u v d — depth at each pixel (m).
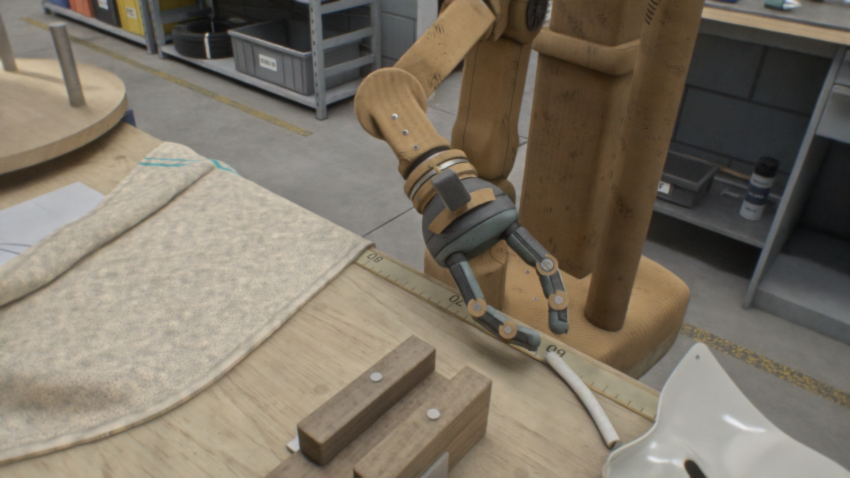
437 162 0.515
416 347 0.450
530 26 0.668
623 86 0.789
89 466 0.422
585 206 0.871
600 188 0.860
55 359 0.496
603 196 0.876
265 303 0.561
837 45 1.601
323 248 0.634
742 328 1.955
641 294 0.886
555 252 0.940
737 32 1.733
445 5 0.622
